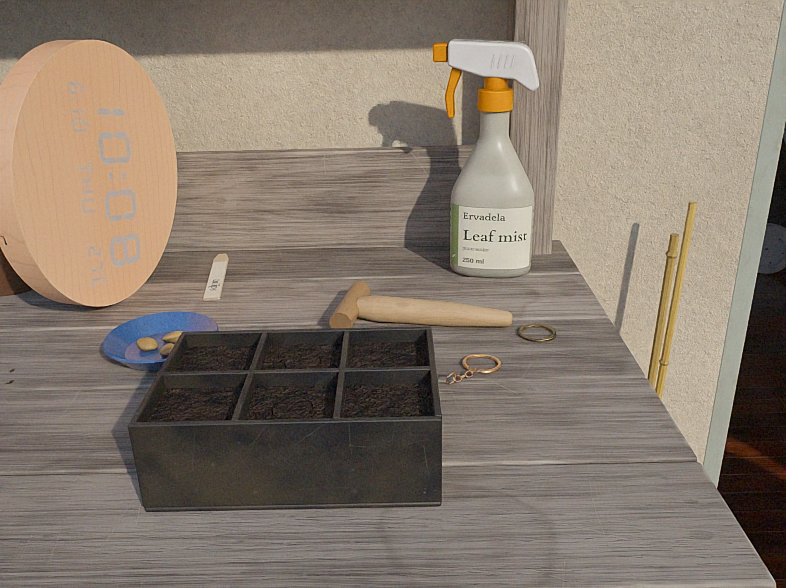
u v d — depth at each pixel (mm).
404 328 505
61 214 617
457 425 502
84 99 633
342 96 805
